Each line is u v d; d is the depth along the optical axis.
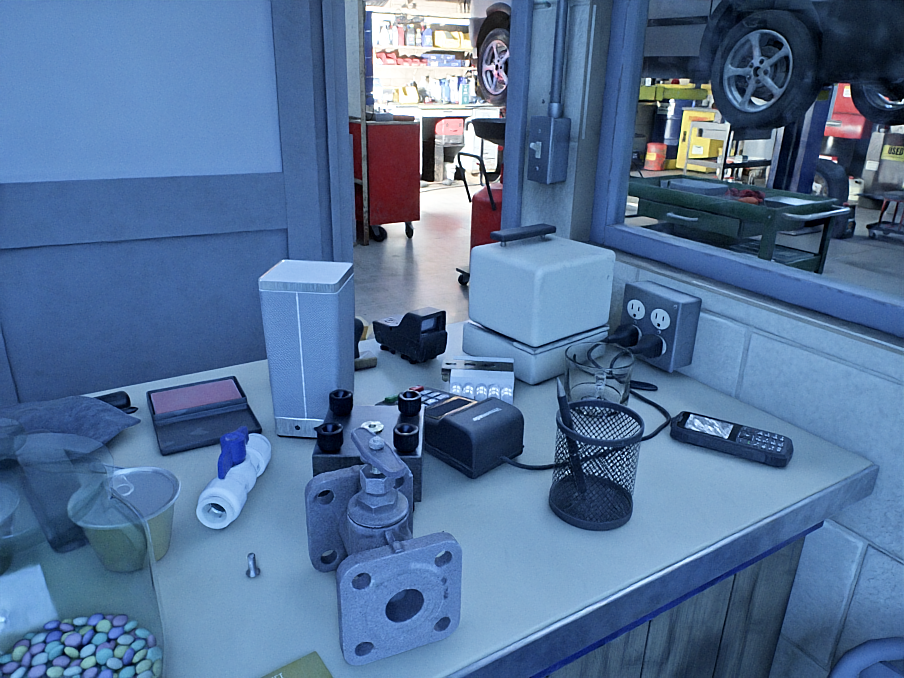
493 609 0.537
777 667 0.935
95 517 0.543
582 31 1.039
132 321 2.006
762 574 0.813
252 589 0.551
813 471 0.737
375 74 7.993
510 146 1.221
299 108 1.992
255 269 2.113
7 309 1.854
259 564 0.579
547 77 1.126
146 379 2.083
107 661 0.457
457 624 0.508
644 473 0.725
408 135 5.299
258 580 0.561
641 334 0.979
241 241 2.065
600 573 0.578
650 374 0.966
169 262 1.995
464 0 8.190
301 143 2.029
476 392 0.835
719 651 0.821
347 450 0.620
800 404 0.835
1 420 0.763
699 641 0.782
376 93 7.916
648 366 0.992
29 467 0.612
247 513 0.644
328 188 2.161
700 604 0.754
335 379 0.742
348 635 0.468
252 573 0.564
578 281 0.907
